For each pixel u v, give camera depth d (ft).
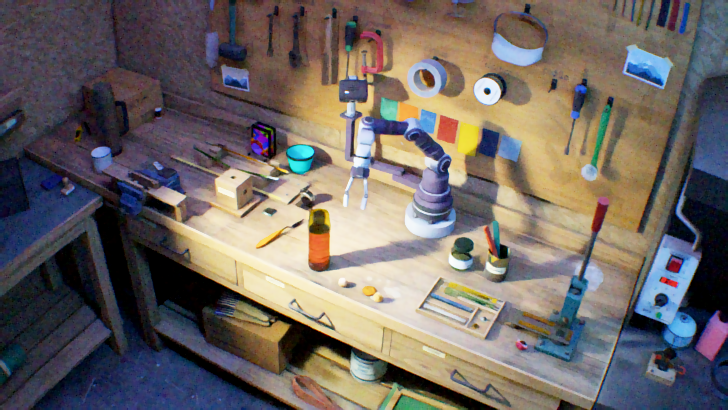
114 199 7.700
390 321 6.322
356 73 7.465
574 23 5.908
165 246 7.469
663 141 6.041
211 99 8.936
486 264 6.757
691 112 5.794
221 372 9.275
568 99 6.354
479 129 7.057
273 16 7.462
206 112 9.021
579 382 5.732
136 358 9.329
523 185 7.140
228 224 7.294
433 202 7.129
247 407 8.815
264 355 8.529
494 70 6.603
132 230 7.914
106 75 9.114
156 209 7.433
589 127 6.392
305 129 8.373
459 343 6.080
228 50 7.894
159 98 9.077
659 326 6.328
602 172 6.570
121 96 8.591
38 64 8.122
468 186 7.595
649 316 5.858
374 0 6.849
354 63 7.406
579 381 5.742
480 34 6.467
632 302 6.281
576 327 6.224
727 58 5.314
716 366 5.741
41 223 7.298
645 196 6.444
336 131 8.141
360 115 7.355
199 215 7.392
